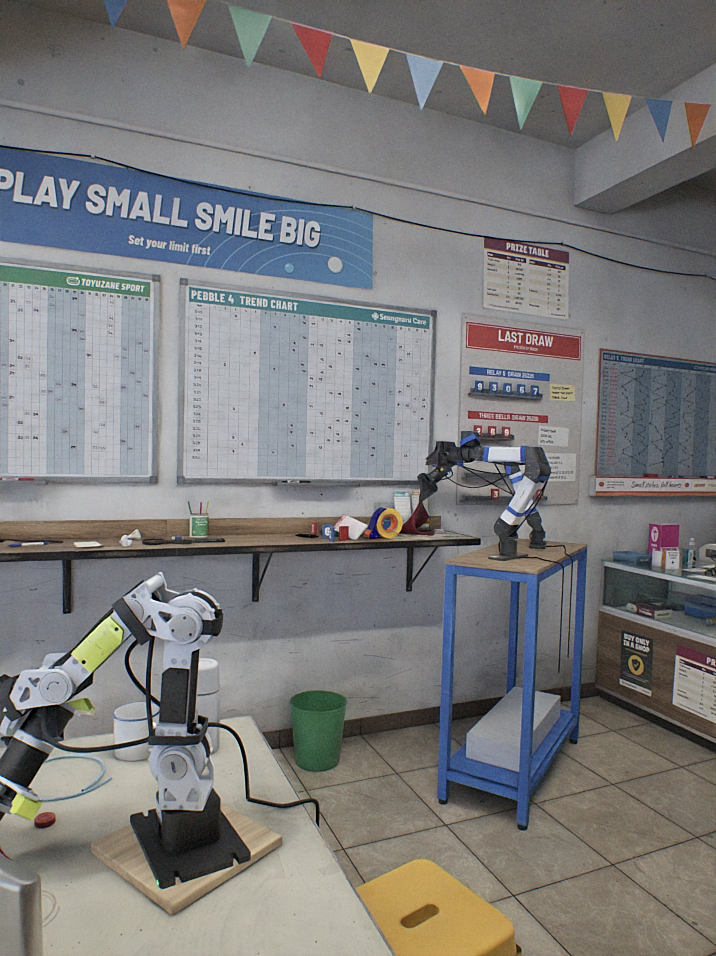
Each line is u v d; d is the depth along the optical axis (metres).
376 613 2.983
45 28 2.314
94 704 2.513
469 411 3.113
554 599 3.396
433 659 3.119
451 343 3.064
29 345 2.342
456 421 3.098
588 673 3.520
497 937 1.125
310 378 2.777
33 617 2.410
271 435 2.723
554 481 3.342
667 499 3.688
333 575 2.887
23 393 2.342
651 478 3.547
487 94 2.024
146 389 2.513
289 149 2.702
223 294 2.611
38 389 2.362
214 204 2.591
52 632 2.439
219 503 2.667
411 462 2.994
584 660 3.503
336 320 2.810
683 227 3.629
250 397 2.678
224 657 2.710
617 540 3.551
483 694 3.248
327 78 2.730
